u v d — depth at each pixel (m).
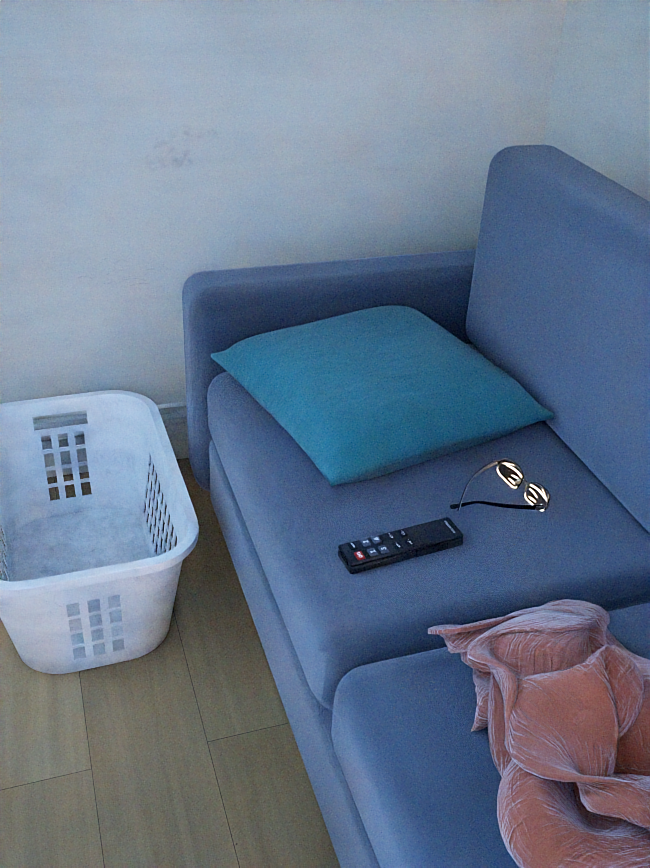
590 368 1.398
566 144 1.982
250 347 1.562
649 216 1.333
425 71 1.896
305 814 1.423
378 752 1.015
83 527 1.968
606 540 1.333
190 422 1.844
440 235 2.120
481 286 1.712
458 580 1.244
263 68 1.788
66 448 1.945
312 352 1.509
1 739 1.510
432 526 1.306
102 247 1.881
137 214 1.866
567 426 1.483
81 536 1.943
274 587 1.349
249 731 1.549
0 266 1.835
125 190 1.832
